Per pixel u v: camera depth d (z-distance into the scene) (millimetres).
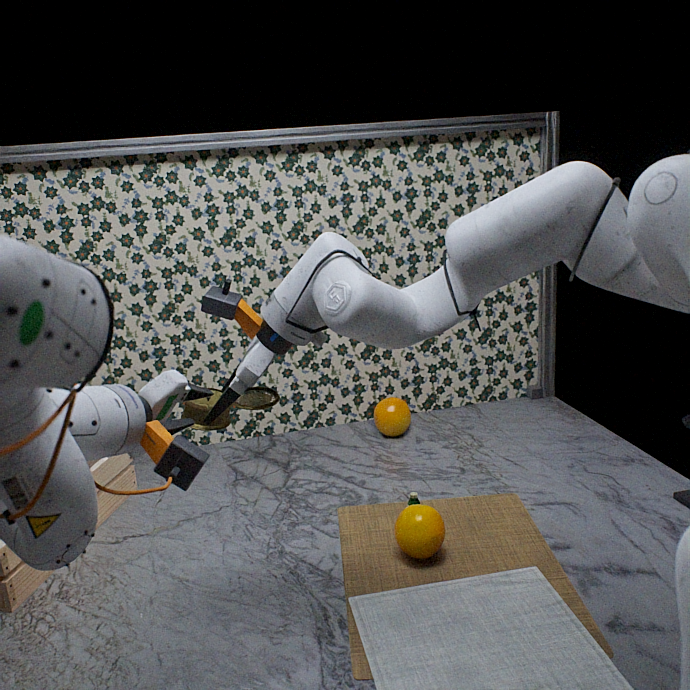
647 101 1783
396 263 1563
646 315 1939
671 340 1982
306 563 1096
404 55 1591
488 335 1658
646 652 865
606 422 1990
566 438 1473
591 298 1878
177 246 1447
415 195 1535
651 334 1959
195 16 1457
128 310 1457
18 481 578
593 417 1973
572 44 1693
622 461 1356
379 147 1492
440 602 979
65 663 914
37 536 607
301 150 1457
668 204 564
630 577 1009
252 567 1095
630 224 607
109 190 1392
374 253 1546
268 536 1179
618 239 691
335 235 860
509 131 1548
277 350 896
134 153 1358
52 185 1366
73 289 444
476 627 924
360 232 1527
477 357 1666
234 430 1573
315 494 1310
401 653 887
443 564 1067
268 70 1520
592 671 838
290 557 1115
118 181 1391
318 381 1590
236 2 1471
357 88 1581
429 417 1632
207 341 1510
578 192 659
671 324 1969
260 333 896
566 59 1698
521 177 1580
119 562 1133
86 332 473
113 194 1395
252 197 1457
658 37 1749
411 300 859
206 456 765
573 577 1018
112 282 1436
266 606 1000
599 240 682
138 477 1428
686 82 1800
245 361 877
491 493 1270
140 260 1438
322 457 1462
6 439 568
